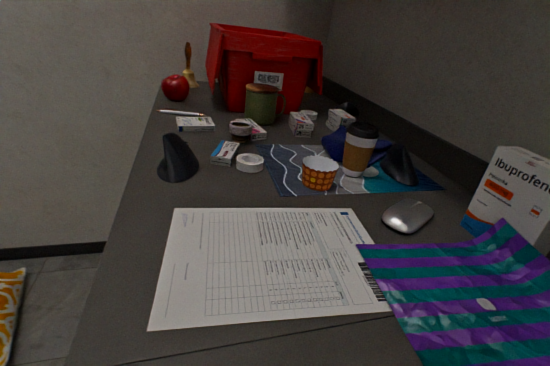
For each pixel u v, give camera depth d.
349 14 1.166
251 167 0.604
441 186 0.662
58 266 1.456
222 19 1.211
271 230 0.452
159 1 1.128
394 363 0.295
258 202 0.518
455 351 0.313
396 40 0.906
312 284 0.369
